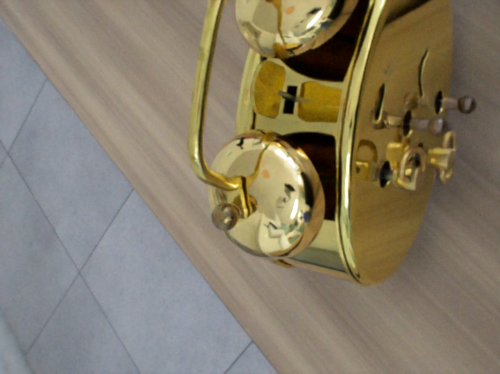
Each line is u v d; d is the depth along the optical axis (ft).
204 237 0.822
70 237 4.917
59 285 4.977
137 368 4.381
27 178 5.320
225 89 0.811
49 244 5.084
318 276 0.713
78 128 4.917
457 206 0.618
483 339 0.597
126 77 0.932
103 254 4.662
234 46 0.805
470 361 0.604
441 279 0.625
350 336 0.684
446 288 0.621
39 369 5.092
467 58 0.618
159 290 4.281
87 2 0.999
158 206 0.878
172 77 0.872
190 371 4.072
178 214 0.853
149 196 0.890
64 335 4.908
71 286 4.882
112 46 0.956
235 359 3.847
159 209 0.877
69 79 1.019
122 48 0.941
